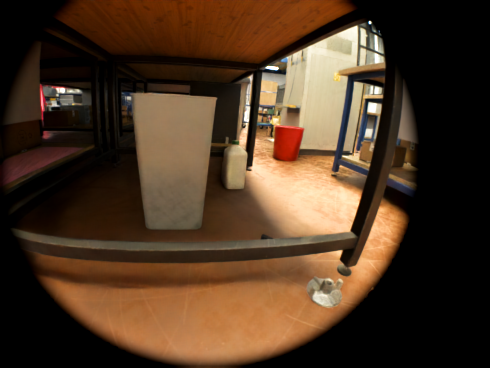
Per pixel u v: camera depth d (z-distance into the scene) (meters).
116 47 1.023
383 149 0.404
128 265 0.521
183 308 0.407
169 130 0.590
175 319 0.378
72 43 0.901
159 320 0.372
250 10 0.579
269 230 0.733
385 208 0.911
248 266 0.549
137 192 1.000
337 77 1.964
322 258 0.578
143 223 0.734
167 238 0.657
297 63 2.069
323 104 2.029
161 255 0.408
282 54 0.938
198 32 0.802
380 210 0.891
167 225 0.697
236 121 1.869
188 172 0.639
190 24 0.720
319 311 0.391
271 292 0.458
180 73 1.833
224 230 0.722
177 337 0.337
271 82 4.480
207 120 0.592
